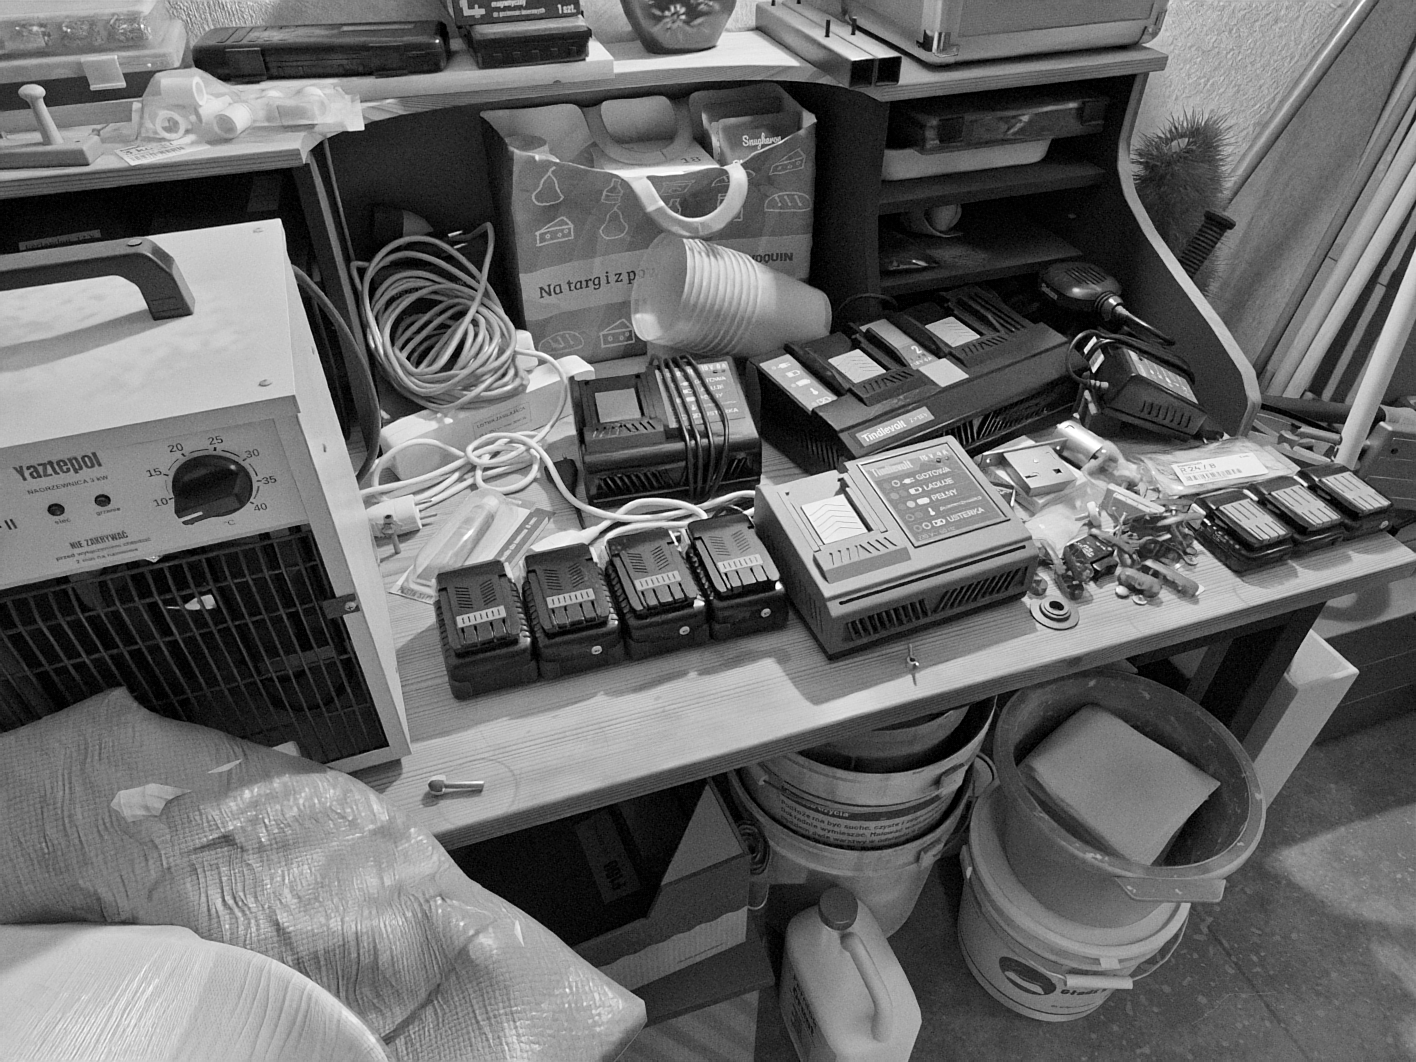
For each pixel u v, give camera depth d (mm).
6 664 671
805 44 1083
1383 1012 1342
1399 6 1510
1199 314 1114
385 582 926
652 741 782
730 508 963
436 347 1152
